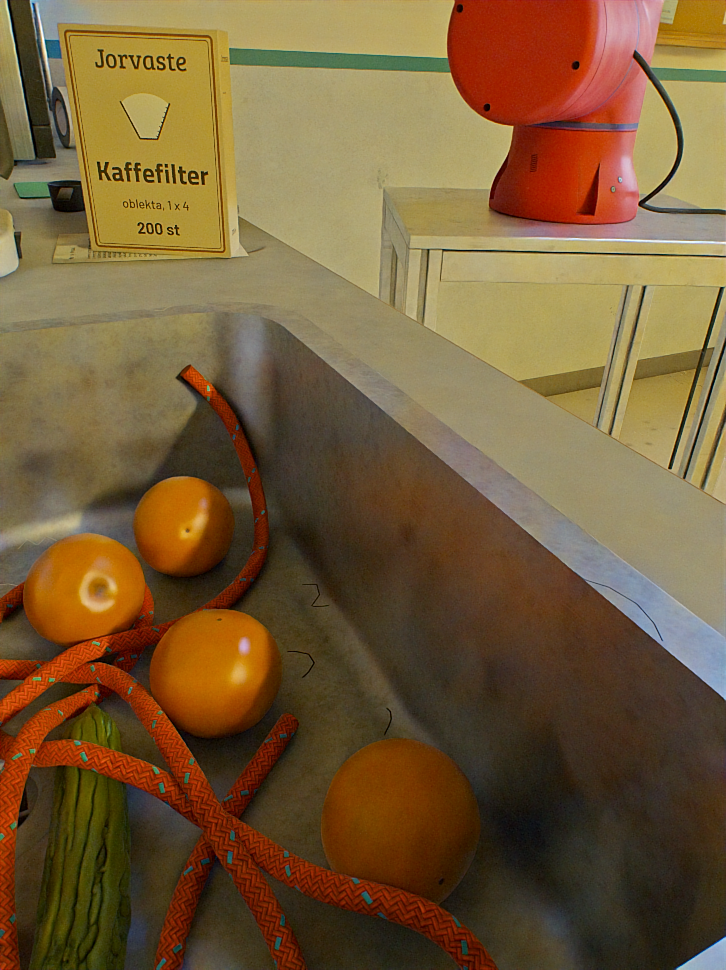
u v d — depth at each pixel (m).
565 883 0.301
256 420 0.564
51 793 0.361
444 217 0.919
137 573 0.440
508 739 0.326
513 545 0.304
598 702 0.270
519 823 0.326
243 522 0.575
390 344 0.492
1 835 0.288
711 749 0.225
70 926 0.273
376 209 2.058
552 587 0.285
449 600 0.356
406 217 0.910
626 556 0.286
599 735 0.272
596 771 0.276
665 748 0.243
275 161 1.870
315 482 0.494
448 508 0.346
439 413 0.397
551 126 0.882
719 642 0.241
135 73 0.608
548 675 0.294
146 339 0.522
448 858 0.287
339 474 0.456
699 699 0.228
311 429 0.489
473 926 0.312
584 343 2.678
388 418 0.389
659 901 0.249
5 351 0.484
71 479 0.538
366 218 2.057
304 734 0.398
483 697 0.340
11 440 0.508
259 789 0.367
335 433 0.454
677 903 0.238
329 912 0.315
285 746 0.385
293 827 0.350
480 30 0.710
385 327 0.523
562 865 0.302
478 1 0.700
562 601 0.281
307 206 1.964
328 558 0.490
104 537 0.442
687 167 2.498
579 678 0.278
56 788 0.337
